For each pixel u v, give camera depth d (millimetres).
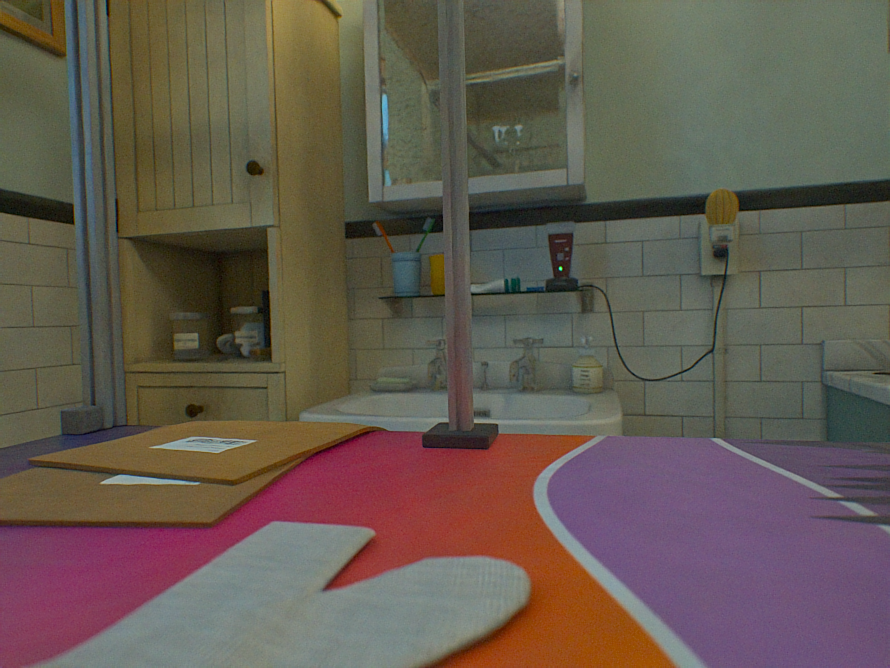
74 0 625
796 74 1147
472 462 447
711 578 242
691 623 207
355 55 1406
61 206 1086
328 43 1329
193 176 1154
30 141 1056
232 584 234
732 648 191
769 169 1167
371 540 294
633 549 274
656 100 1221
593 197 1264
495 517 323
